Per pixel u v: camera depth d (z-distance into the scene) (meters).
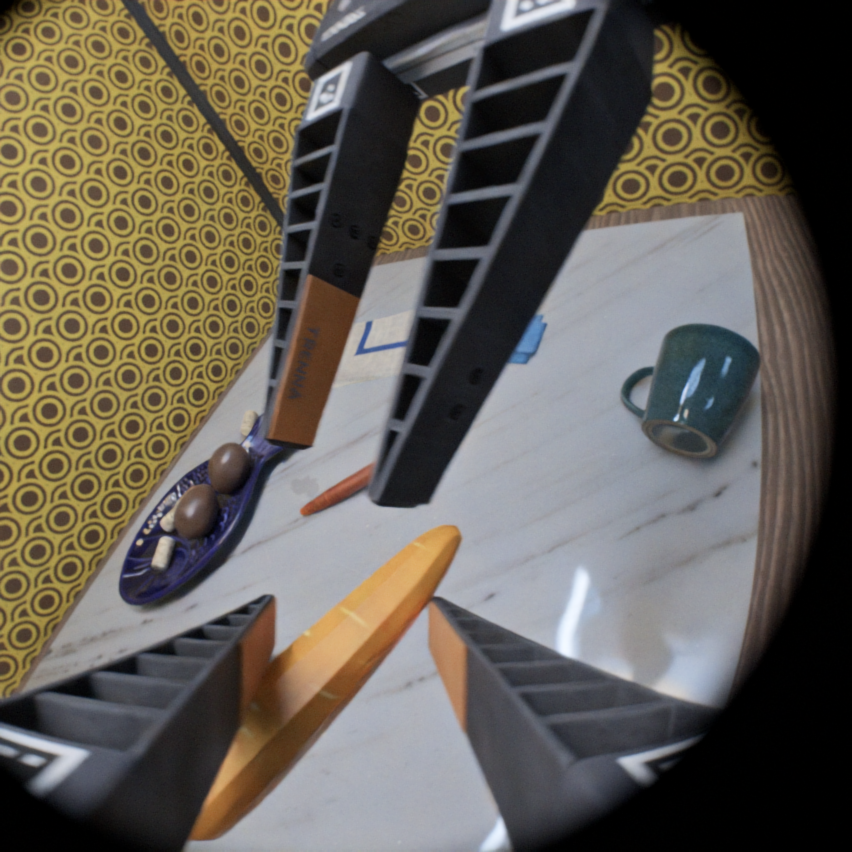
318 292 0.141
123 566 0.636
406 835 0.285
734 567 0.291
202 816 0.107
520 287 0.095
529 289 0.098
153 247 0.785
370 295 0.852
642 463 0.384
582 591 0.344
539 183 0.084
